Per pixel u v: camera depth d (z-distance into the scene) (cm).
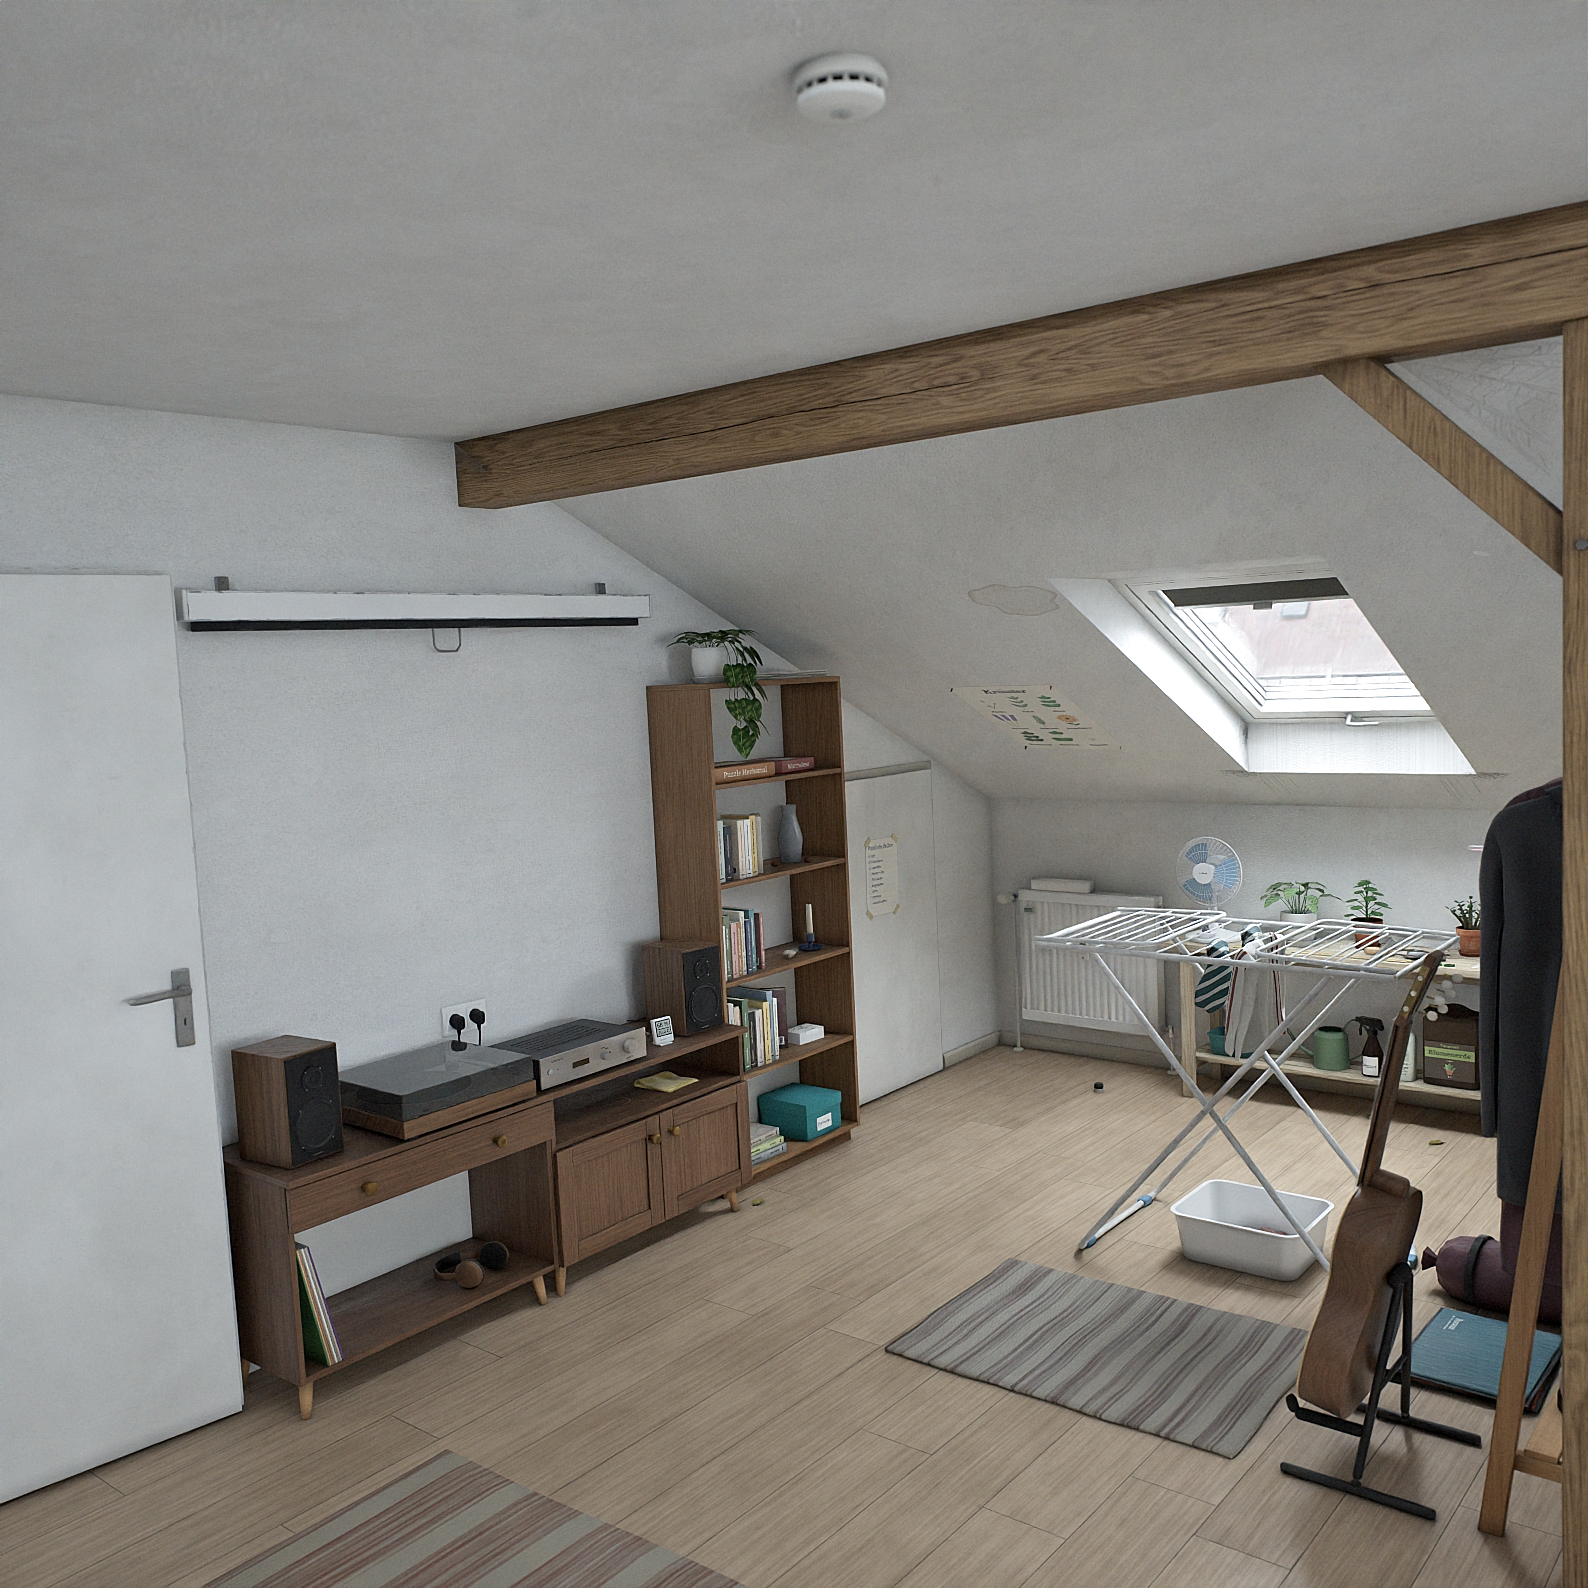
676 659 483.4
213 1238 341.8
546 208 209.5
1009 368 297.5
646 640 472.4
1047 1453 313.9
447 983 413.7
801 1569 277.8
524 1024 436.0
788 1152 493.0
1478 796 498.5
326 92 164.9
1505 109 188.2
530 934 437.1
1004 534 391.3
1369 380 256.6
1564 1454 251.9
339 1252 387.0
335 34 150.3
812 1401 340.9
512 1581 277.5
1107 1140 512.2
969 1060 621.9
